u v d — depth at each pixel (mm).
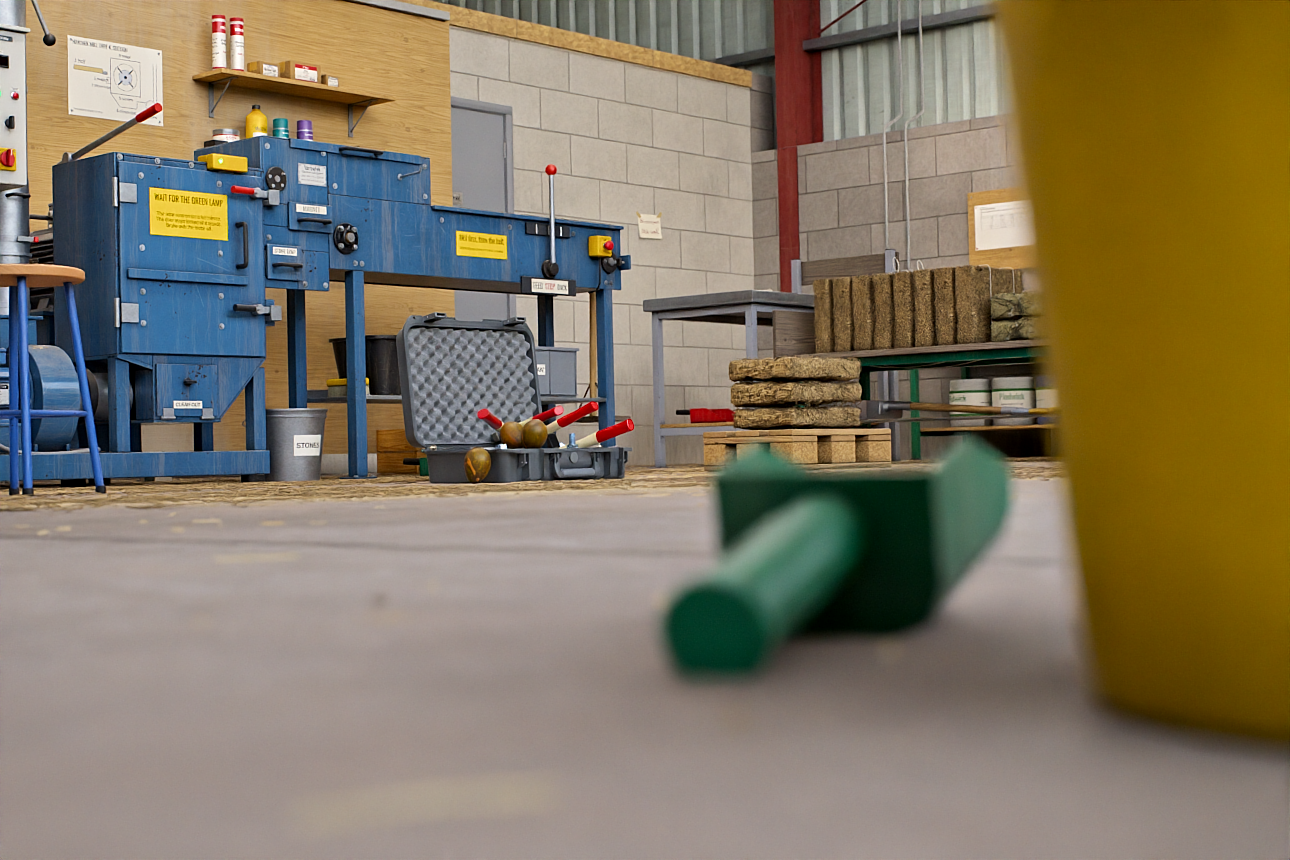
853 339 8716
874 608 654
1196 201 392
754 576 556
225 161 6169
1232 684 400
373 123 8170
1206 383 396
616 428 5134
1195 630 408
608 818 338
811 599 588
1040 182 448
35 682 571
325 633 717
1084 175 424
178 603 888
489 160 10767
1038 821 326
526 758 408
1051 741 415
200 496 3594
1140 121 403
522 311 10934
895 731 435
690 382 12046
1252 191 381
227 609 845
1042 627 677
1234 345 389
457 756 413
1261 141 378
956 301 8351
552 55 11171
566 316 11208
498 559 1217
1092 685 465
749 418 6686
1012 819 329
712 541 1403
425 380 5300
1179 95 392
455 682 550
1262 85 377
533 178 11027
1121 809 335
